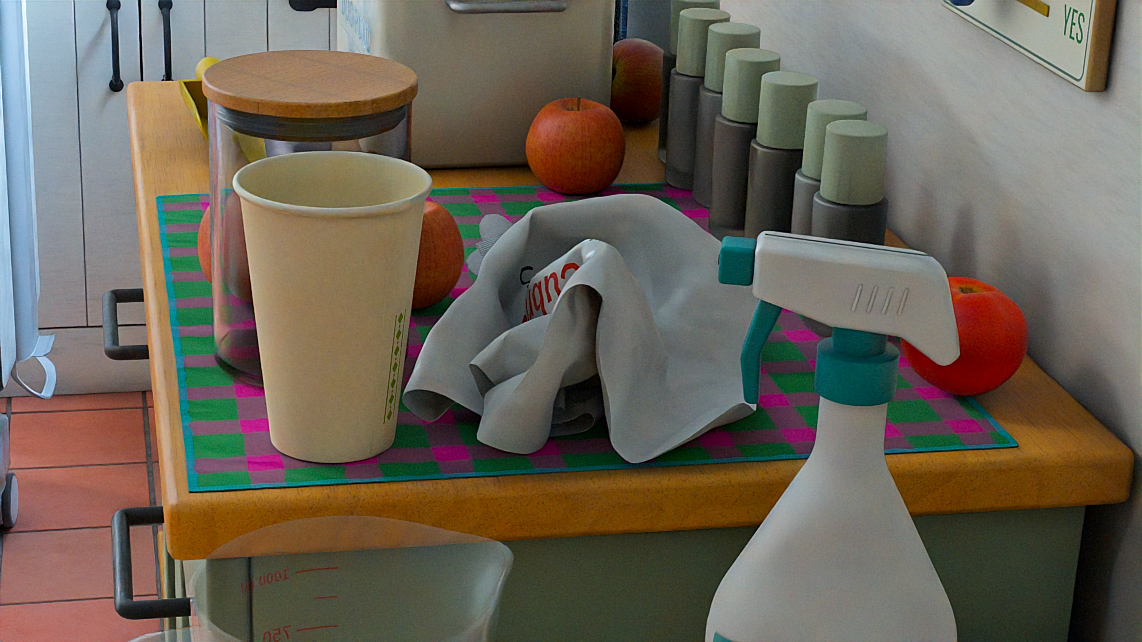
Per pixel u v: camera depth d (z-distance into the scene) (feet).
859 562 2.883
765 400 3.564
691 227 3.685
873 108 4.595
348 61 3.559
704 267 3.664
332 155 3.325
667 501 3.285
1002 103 3.942
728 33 4.382
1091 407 3.634
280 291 3.146
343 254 3.101
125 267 10.583
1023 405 3.597
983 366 3.509
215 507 3.134
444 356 3.419
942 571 3.485
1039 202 3.804
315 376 3.189
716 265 3.667
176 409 3.437
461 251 3.873
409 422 3.419
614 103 5.056
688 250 3.671
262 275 3.161
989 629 3.546
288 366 3.198
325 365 3.180
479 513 3.224
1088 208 3.616
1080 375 3.670
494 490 3.222
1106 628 3.611
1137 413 3.473
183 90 4.832
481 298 3.498
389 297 3.172
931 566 2.938
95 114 10.282
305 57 3.573
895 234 4.442
